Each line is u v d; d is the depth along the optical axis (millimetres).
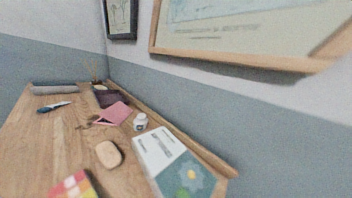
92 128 299
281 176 189
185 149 239
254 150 209
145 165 185
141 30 346
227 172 234
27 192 150
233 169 231
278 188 199
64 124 290
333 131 132
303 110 145
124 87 637
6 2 359
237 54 162
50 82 471
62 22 472
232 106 212
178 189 156
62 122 295
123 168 212
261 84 169
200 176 184
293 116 154
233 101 208
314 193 164
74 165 197
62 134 257
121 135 298
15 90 502
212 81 226
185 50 226
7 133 228
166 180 165
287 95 152
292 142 164
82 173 173
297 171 171
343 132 127
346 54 111
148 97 457
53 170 182
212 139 276
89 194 150
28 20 410
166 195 146
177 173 180
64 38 507
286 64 130
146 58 376
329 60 108
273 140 181
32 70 499
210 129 270
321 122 137
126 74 551
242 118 206
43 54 492
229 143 244
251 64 154
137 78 475
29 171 173
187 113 313
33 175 170
